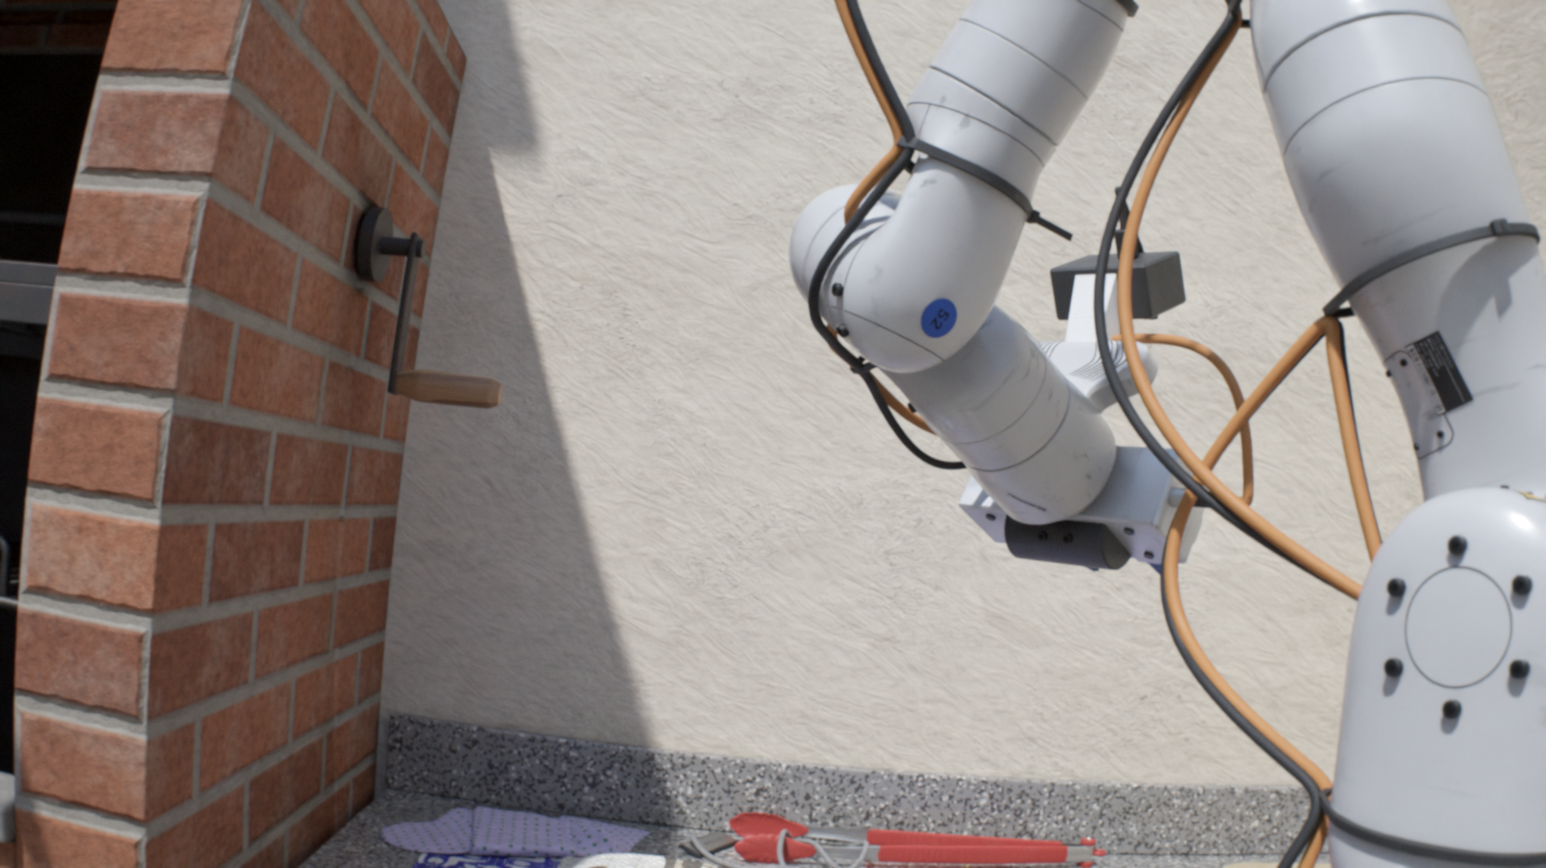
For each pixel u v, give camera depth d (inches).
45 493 24.95
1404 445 51.16
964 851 44.77
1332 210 16.47
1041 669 49.31
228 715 30.08
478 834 40.83
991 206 20.65
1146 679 49.60
